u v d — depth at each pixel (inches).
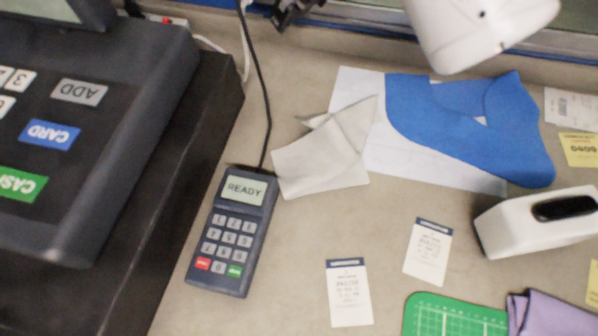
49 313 12.48
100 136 13.15
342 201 18.65
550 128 20.48
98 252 13.06
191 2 23.71
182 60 16.12
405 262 16.97
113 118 13.55
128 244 13.64
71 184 12.19
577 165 19.22
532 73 21.44
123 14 24.60
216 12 23.69
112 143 13.05
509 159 19.41
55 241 11.28
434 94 21.80
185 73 16.62
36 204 11.86
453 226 17.80
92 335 12.09
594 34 19.37
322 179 18.81
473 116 20.94
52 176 12.37
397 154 19.94
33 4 13.77
